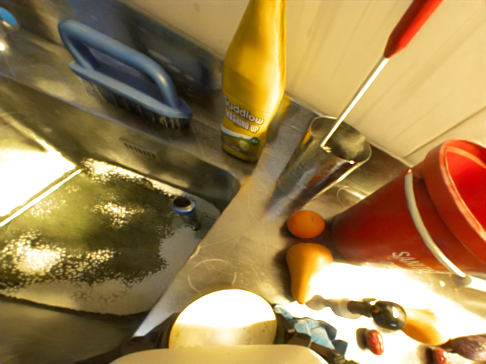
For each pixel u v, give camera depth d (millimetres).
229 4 182
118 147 307
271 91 187
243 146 269
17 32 243
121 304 292
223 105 278
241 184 286
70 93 241
